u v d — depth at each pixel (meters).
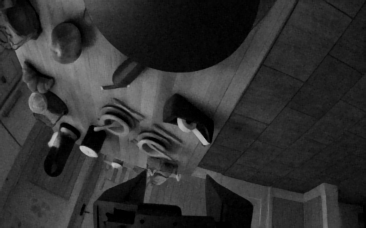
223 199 0.151
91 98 0.689
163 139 0.761
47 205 2.321
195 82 0.537
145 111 0.677
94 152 0.784
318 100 1.666
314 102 1.694
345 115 1.708
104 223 0.130
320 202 2.731
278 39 1.359
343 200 3.190
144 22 0.168
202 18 0.155
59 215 2.306
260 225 2.813
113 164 1.303
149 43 0.183
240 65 0.468
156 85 0.576
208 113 0.619
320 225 2.559
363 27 1.094
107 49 0.511
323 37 1.247
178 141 0.759
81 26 0.469
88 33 0.482
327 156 2.255
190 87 0.555
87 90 0.660
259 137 2.244
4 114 1.838
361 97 1.508
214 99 0.569
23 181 2.376
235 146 2.474
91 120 0.804
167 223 0.120
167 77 0.544
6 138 1.935
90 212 2.570
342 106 1.640
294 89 1.647
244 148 2.468
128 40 0.185
